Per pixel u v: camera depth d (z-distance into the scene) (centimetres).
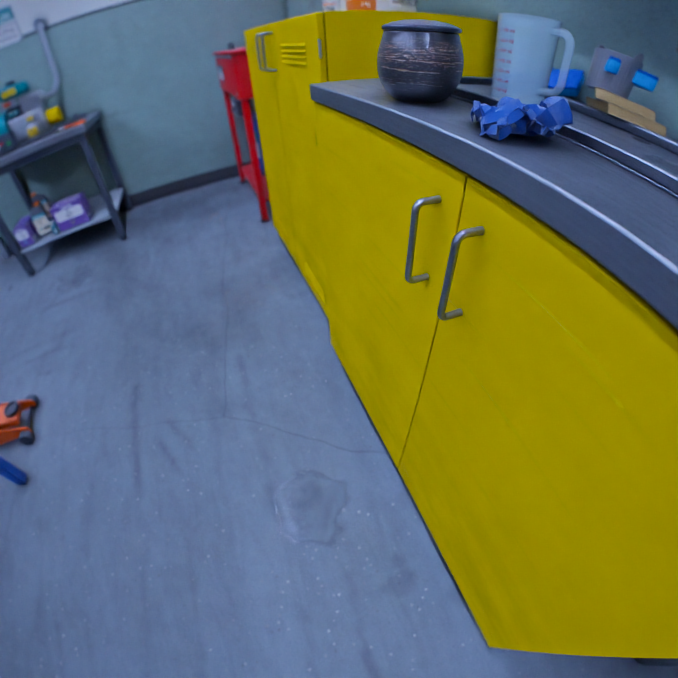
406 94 41.9
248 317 149.4
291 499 98.7
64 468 107.3
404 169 44.4
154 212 232.7
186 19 165.3
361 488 99.4
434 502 72.4
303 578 84.1
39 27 131.0
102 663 68.4
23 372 139.5
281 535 92.0
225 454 109.2
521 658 64.8
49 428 118.5
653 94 42.5
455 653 68.4
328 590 81.7
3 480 103.9
